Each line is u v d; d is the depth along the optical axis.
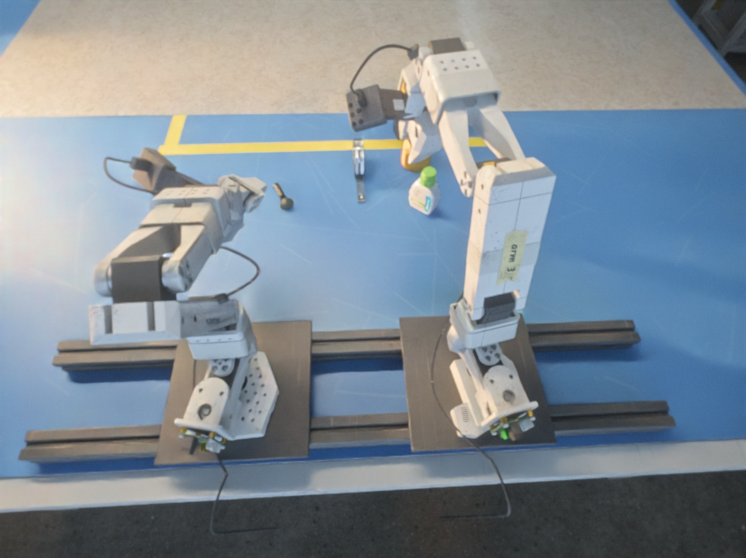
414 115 0.423
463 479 0.455
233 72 0.813
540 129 0.752
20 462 0.449
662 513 1.235
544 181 0.295
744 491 1.272
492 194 0.291
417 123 0.430
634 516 1.229
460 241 0.618
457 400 0.460
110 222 0.618
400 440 0.444
